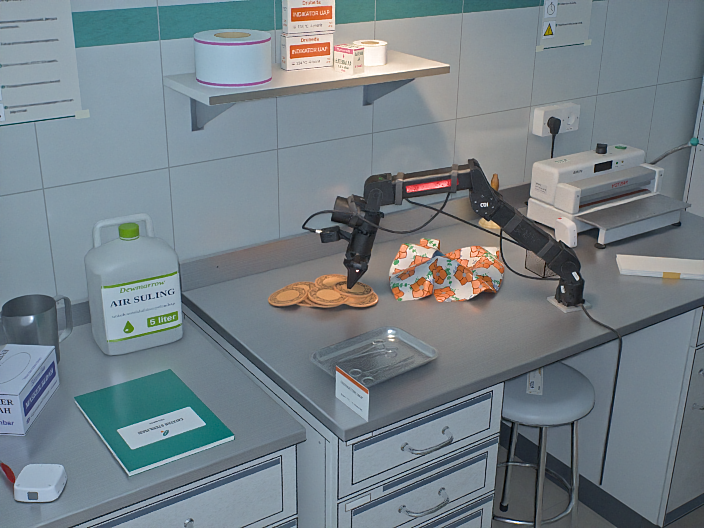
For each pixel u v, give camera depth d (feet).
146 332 6.621
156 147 6.978
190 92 6.451
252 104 7.329
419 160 8.545
